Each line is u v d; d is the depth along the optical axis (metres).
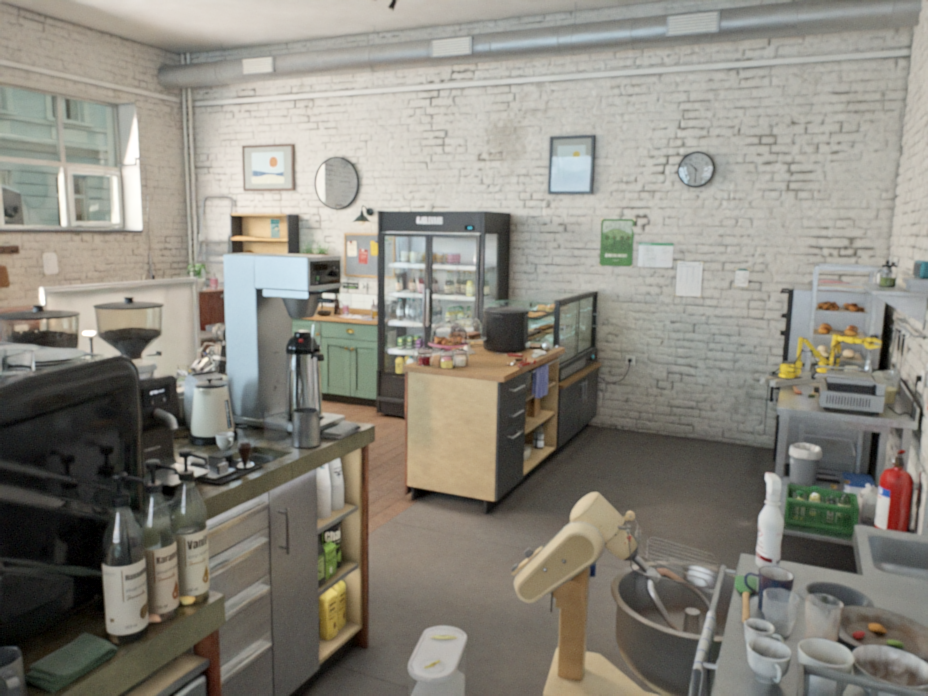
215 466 2.477
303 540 2.734
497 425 4.664
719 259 6.348
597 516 2.702
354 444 2.964
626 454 6.130
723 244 6.320
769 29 5.652
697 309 6.478
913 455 3.864
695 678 1.670
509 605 3.629
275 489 2.559
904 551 2.374
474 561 4.104
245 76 7.754
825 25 5.498
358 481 3.100
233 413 3.042
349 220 7.851
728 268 6.326
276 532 2.584
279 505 2.587
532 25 6.746
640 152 6.502
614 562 4.121
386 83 7.453
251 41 7.840
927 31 4.831
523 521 4.680
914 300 3.900
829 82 5.828
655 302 6.626
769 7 5.628
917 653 1.644
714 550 4.299
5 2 6.595
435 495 5.112
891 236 5.817
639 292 6.670
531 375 5.888
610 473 5.641
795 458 4.704
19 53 6.772
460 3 6.403
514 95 6.910
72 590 1.431
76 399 1.400
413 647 3.250
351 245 7.862
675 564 2.664
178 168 8.582
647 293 6.647
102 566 1.504
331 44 7.651
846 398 3.867
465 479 4.812
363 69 7.198
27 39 6.832
